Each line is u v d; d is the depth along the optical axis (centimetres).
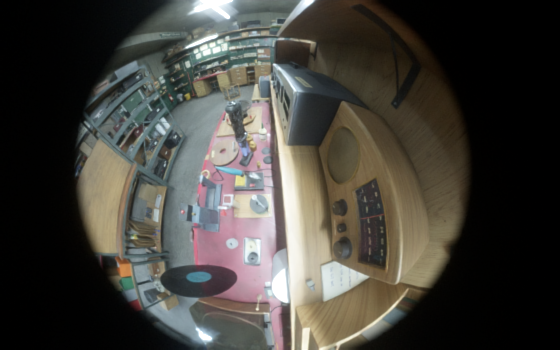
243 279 29.4
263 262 34.7
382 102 14.1
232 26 105.6
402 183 6.0
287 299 12.6
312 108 17.4
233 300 21.7
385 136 9.7
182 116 241.1
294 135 24.2
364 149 10.4
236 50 206.6
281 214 45.9
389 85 9.7
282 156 25.9
